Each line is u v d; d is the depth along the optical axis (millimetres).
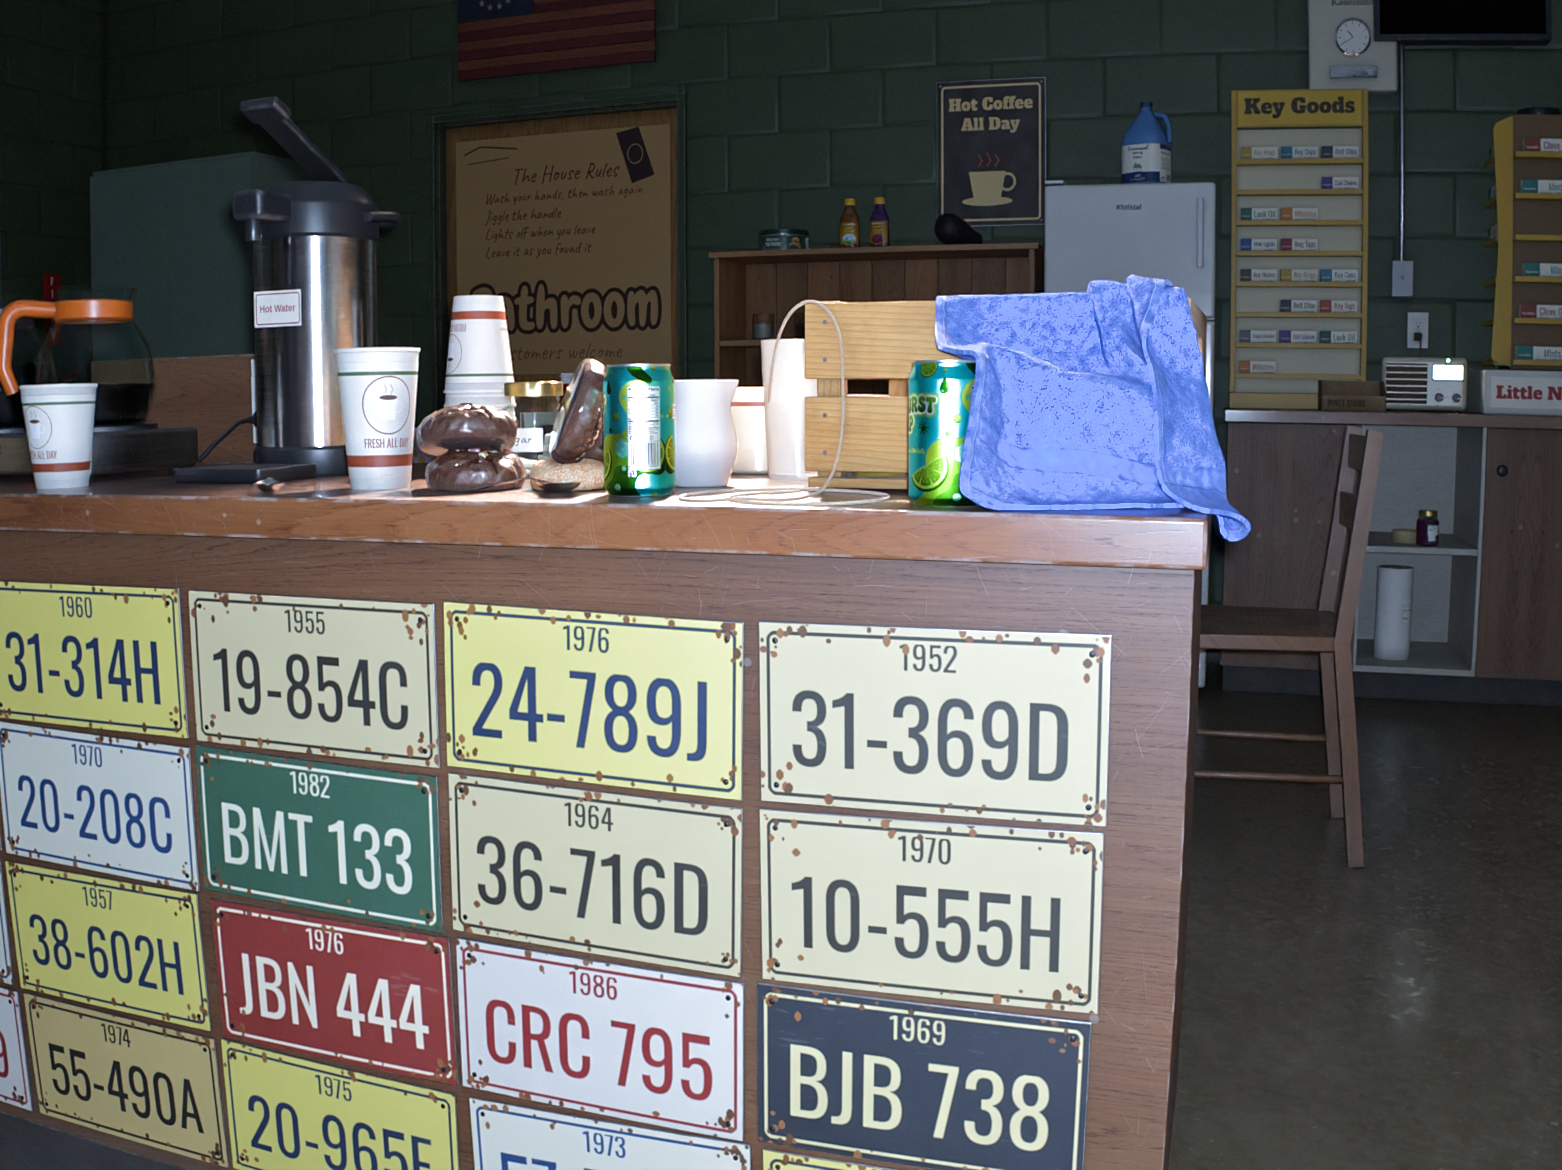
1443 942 2367
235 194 1560
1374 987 2197
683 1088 1280
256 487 1463
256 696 1383
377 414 1394
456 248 5767
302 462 1639
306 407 1636
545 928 1306
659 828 1257
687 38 5278
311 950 1398
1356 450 2932
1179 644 1100
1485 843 2891
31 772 1499
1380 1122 1770
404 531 1274
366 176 5778
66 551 1448
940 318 1253
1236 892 2660
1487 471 4082
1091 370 1210
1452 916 2486
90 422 1523
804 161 5192
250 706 1386
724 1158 1276
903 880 1191
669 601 1232
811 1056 1236
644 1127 1300
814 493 1279
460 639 1299
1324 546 4261
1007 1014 1176
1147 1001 1139
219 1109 1467
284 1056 1427
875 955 1206
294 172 5693
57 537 1451
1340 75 4495
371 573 1325
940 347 1204
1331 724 3090
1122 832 1131
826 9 5099
